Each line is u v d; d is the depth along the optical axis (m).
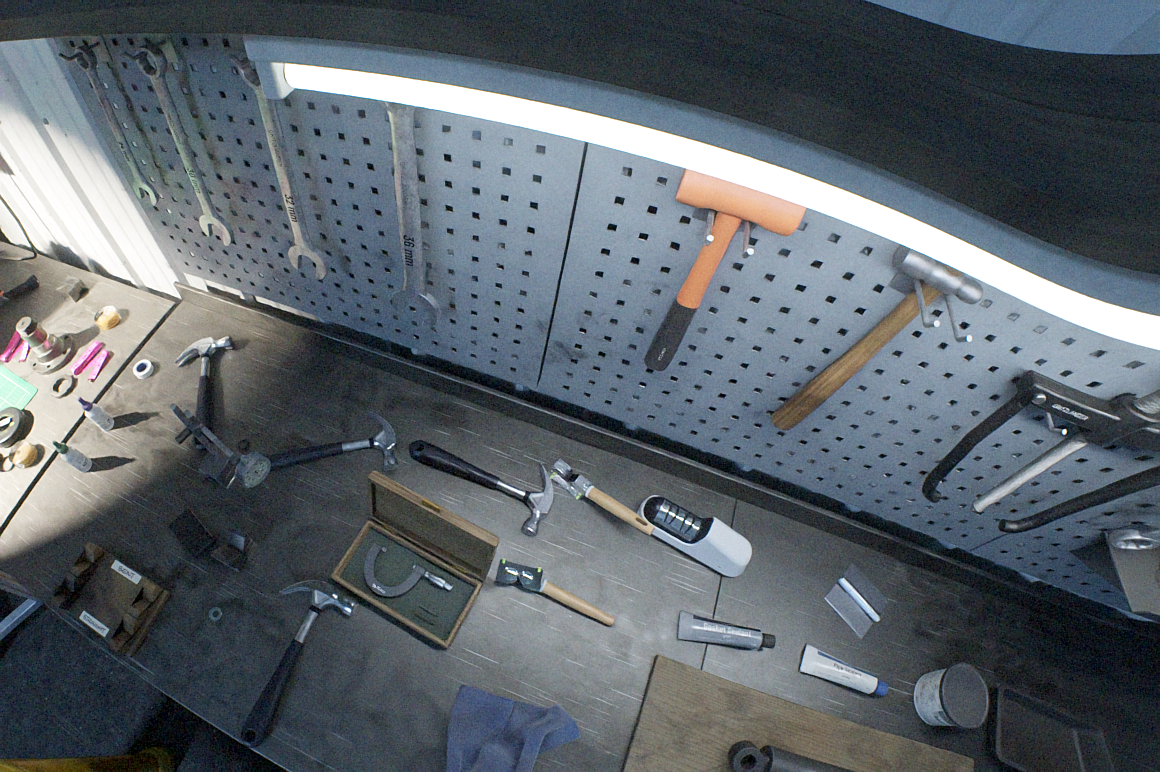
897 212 0.272
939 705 0.650
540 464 0.952
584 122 0.323
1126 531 0.482
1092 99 0.231
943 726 0.682
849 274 0.535
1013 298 0.396
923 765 0.647
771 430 0.730
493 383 1.064
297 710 0.767
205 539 0.904
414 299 0.754
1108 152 0.198
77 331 1.239
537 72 0.292
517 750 0.723
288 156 0.634
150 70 0.593
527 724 0.741
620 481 0.948
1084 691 0.680
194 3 0.293
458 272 0.747
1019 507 0.591
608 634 0.813
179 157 0.775
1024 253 0.228
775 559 0.859
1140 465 0.447
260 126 0.658
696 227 0.526
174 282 1.168
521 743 0.728
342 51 0.329
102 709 1.530
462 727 0.744
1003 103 0.226
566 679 0.781
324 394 1.064
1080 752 0.632
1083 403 0.400
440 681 0.786
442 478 0.962
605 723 0.745
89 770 1.077
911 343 0.503
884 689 0.702
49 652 1.621
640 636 0.808
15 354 1.212
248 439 1.016
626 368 0.763
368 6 0.263
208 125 0.691
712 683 0.753
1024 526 0.552
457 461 0.950
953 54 0.261
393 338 0.967
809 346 0.580
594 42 0.233
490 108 0.341
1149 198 0.176
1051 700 0.677
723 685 0.751
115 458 1.002
